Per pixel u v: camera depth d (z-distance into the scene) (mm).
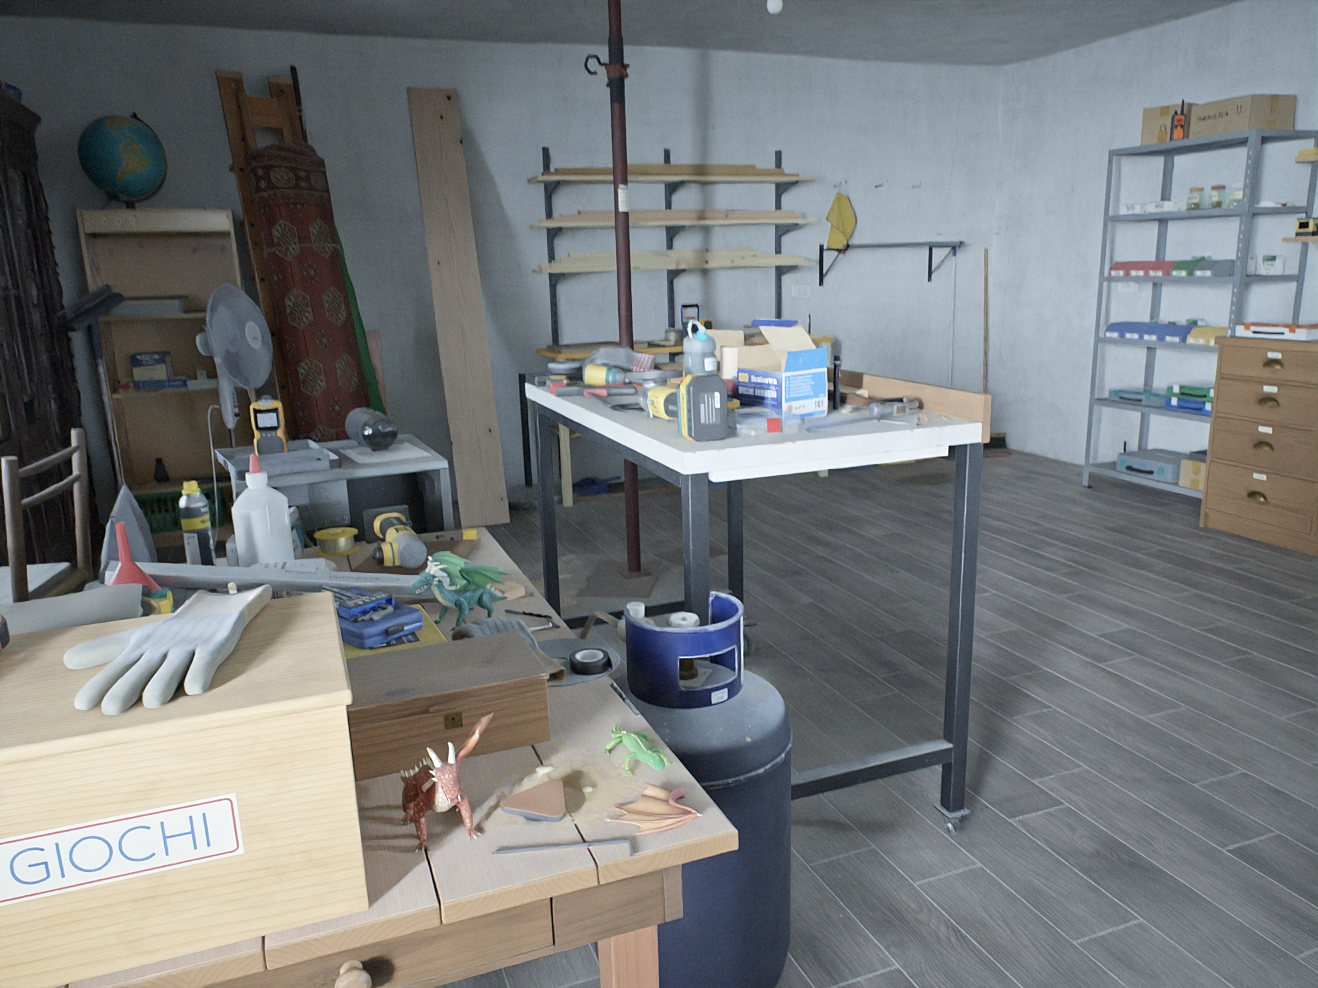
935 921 1964
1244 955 1846
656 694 1570
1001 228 6492
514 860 999
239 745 851
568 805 1097
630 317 3925
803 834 2273
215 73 4581
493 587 1716
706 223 5539
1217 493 4559
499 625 1529
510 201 5377
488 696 1201
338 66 4931
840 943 1910
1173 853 2162
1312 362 4069
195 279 4887
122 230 4450
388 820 1078
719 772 1507
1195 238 5143
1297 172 4598
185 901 863
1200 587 3837
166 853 848
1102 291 5213
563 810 1058
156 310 4589
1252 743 2628
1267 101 4406
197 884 864
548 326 5602
